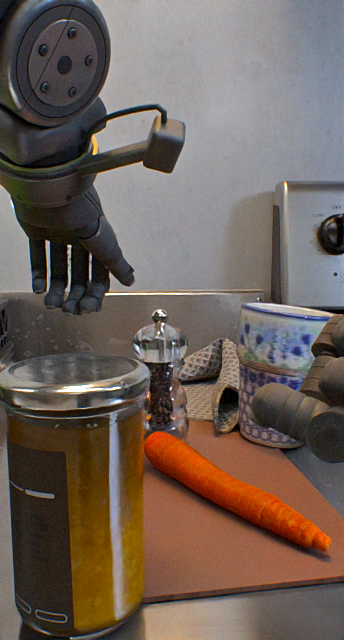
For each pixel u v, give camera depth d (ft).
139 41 2.417
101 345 2.553
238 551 1.002
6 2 0.777
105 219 1.252
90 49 0.886
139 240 2.549
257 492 1.095
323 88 2.466
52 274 1.409
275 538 1.045
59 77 0.876
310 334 1.411
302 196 2.280
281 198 2.305
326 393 0.519
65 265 1.407
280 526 1.024
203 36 2.420
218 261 2.572
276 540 1.038
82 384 0.711
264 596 0.894
